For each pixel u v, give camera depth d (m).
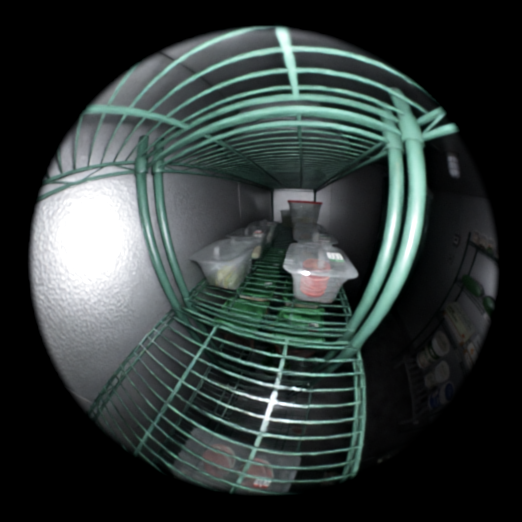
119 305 0.144
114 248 0.136
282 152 0.254
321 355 1.163
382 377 0.632
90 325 0.062
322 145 0.188
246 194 0.713
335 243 1.369
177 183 0.265
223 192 0.490
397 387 0.399
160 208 0.207
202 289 0.405
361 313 0.185
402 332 1.024
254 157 0.296
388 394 0.398
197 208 0.367
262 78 0.143
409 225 0.078
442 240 0.487
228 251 0.603
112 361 0.081
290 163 0.348
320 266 0.304
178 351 0.297
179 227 0.310
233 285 0.360
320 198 1.205
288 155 0.274
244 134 0.168
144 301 0.212
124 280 0.163
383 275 0.144
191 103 0.152
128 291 0.171
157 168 0.163
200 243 0.409
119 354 0.107
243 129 0.113
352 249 1.332
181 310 0.288
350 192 1.069
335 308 1.750
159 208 0.206
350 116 0.053
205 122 0.253
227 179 0.463
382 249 0.139
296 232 0.858
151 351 0.201
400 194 0.090
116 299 0.139
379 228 1.119
